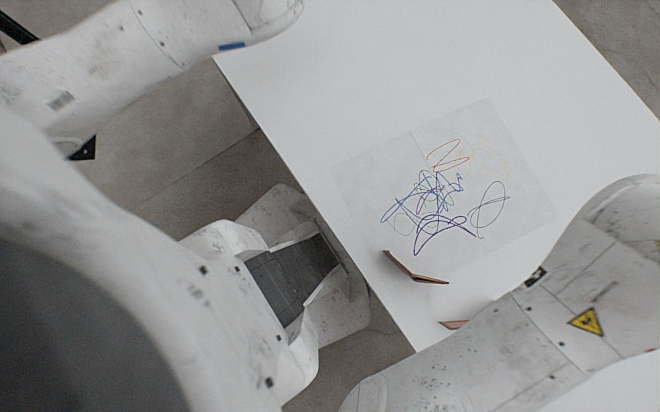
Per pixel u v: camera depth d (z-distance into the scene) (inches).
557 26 26.85
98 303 3.47
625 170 24.77
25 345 2.62
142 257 4.45
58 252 3.55
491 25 26.81
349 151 24.82
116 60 11.13
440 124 25.25
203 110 55.90
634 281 7.58
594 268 8.46
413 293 23.07
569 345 8.37
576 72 26.15
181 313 4.58
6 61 10.89
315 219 40.17
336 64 26.06
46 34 58.16
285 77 25.83
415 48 26.37
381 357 49.33
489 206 24.18
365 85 25.77
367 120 25.26
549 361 8.52
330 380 48.70
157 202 53.10
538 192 24.40
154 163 54.22
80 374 2.69
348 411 12.19
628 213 8.63
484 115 25.42
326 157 24.73
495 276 23.32
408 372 11.21
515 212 24.12
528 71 26.12
